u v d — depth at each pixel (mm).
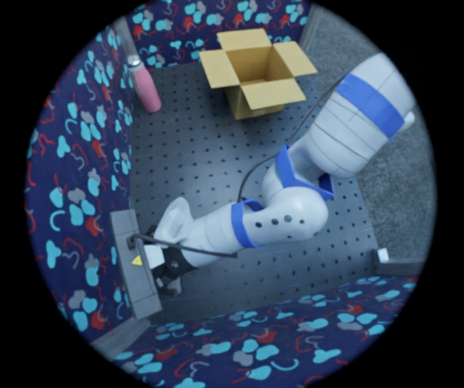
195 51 761
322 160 169
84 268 330
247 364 253
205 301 520
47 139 272
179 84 769
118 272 453
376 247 587
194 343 352
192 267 272
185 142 679
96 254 378
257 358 265
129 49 656
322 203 190
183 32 668
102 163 459
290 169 198
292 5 603
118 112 583
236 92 607
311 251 577
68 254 294
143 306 177
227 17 638
